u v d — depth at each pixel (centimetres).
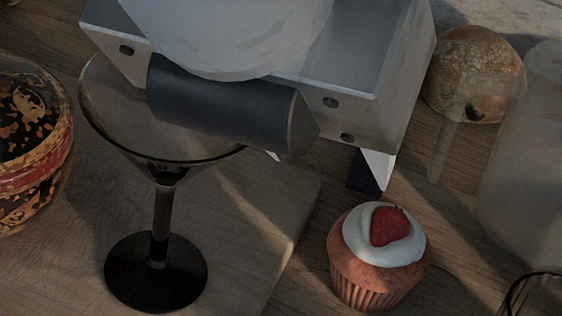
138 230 68.4
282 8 30.4
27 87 63.1
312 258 71.9
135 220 69.0
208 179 72.9
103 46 38.1
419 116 85.2
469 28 86.0
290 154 35.7
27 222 63.6
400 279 65.4
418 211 77.0
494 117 84.3
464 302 71.1
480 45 83.4
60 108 63.3
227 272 67.0
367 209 66.7
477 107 83.7
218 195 71.9
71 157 64.5
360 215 67.1
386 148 37.1
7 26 85.2
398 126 36.7
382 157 44.6
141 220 69.1
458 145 83.3
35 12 87.2
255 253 68.5
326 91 33.5
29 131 60.8
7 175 59.1
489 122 85.0
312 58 33.7
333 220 74.9
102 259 66.1
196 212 70.4
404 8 33.4
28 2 88.0
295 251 72.1
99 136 74.3
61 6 88.4
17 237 66.3
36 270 64.6
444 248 74.6
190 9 29.1
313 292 69.7
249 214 71.1
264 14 30.1
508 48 84.6
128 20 36.2
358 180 76.2
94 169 71.8
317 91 33.9
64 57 83.5
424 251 67.2
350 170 75.7
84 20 36.7
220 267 67.2
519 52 92.1
